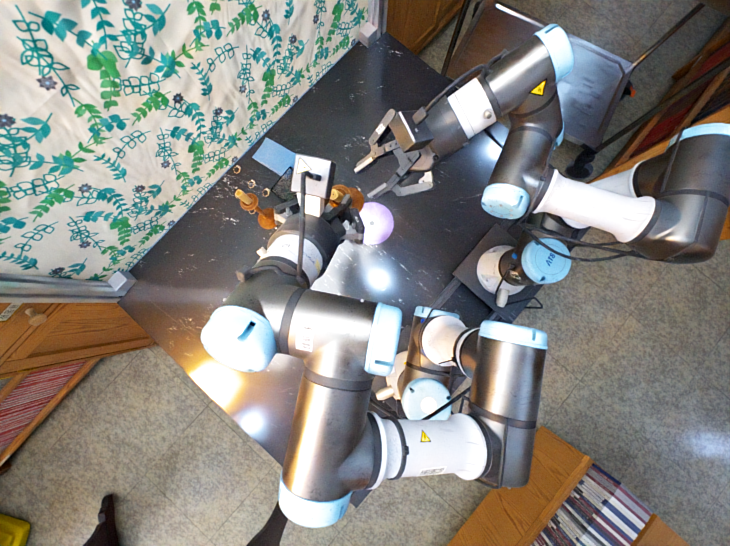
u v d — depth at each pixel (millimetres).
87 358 1082
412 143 344
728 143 341
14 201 460
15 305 708
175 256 781
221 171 791
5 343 759
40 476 1407
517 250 601
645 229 354
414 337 564
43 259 566
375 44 852
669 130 1231
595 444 1438
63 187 504
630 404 1459
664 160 385
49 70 387
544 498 1102
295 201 421
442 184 807
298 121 825
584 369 1477
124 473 1411
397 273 779
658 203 352
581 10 1701
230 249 784
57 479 1406
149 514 1392
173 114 571
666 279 1529
